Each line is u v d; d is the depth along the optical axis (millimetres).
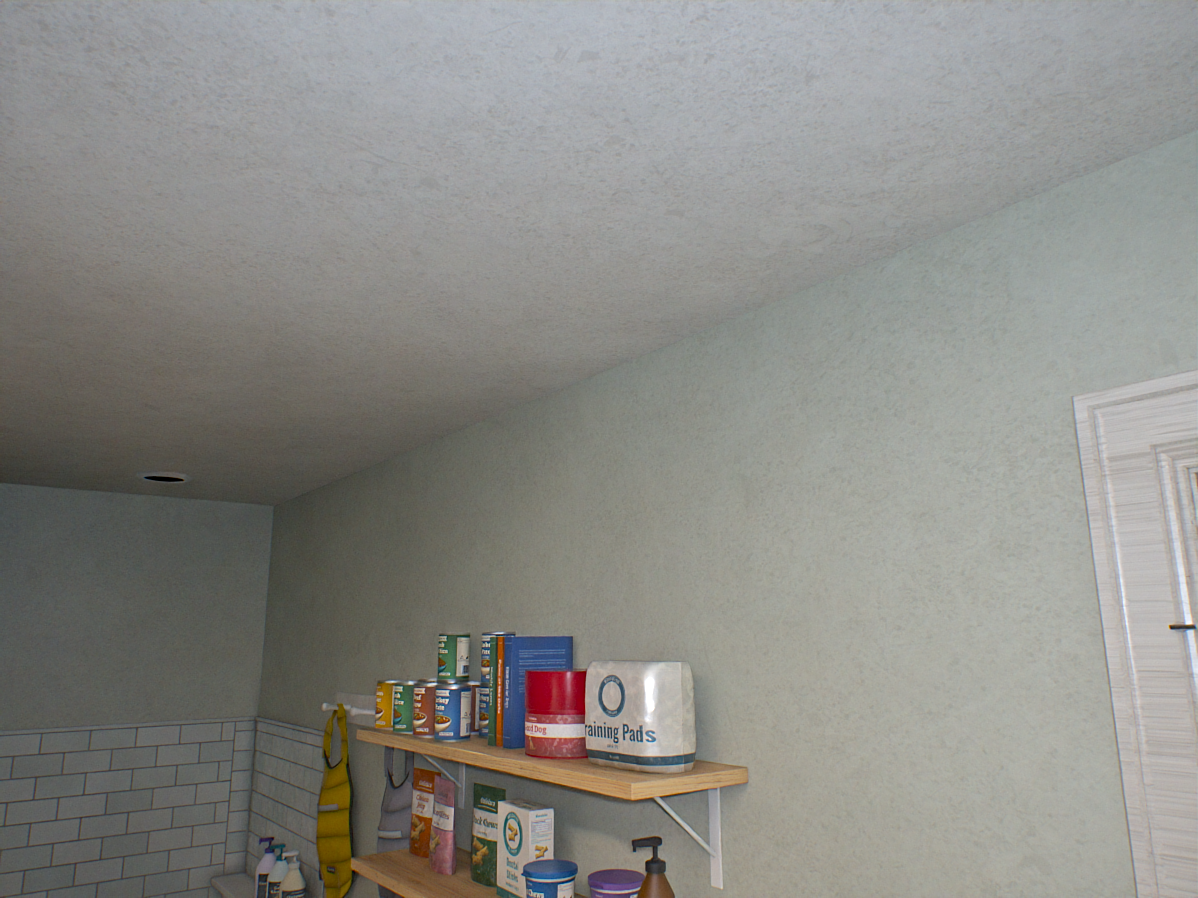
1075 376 1066
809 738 1318
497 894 1709
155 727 3259
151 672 3296
